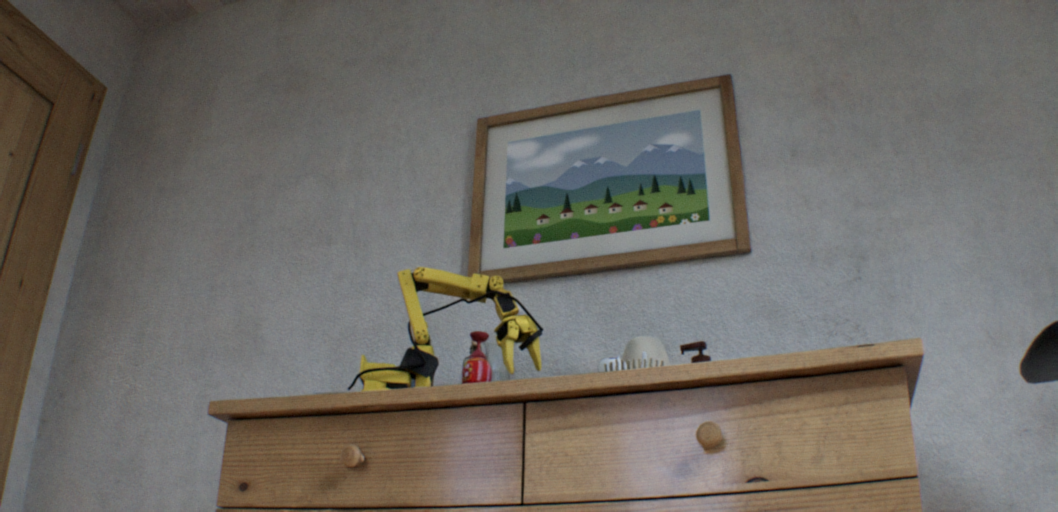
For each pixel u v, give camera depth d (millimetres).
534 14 2249
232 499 1338
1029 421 1428
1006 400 1459
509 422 1242
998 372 1485
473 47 2269
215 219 2318
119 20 2738
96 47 2623
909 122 1762
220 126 2480
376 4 2478
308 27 2538
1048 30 1737
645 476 1142
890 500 1020
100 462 2093
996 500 1392
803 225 1746
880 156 1752
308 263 2137
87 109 2526
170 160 2495
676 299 1772
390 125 2246
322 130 2324
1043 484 1373
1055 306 1495
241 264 2213
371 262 2072
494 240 1965
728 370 1142
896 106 1788
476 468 1227
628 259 1821
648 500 1127
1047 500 1359
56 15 2460
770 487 1080
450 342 1905
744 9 2033
